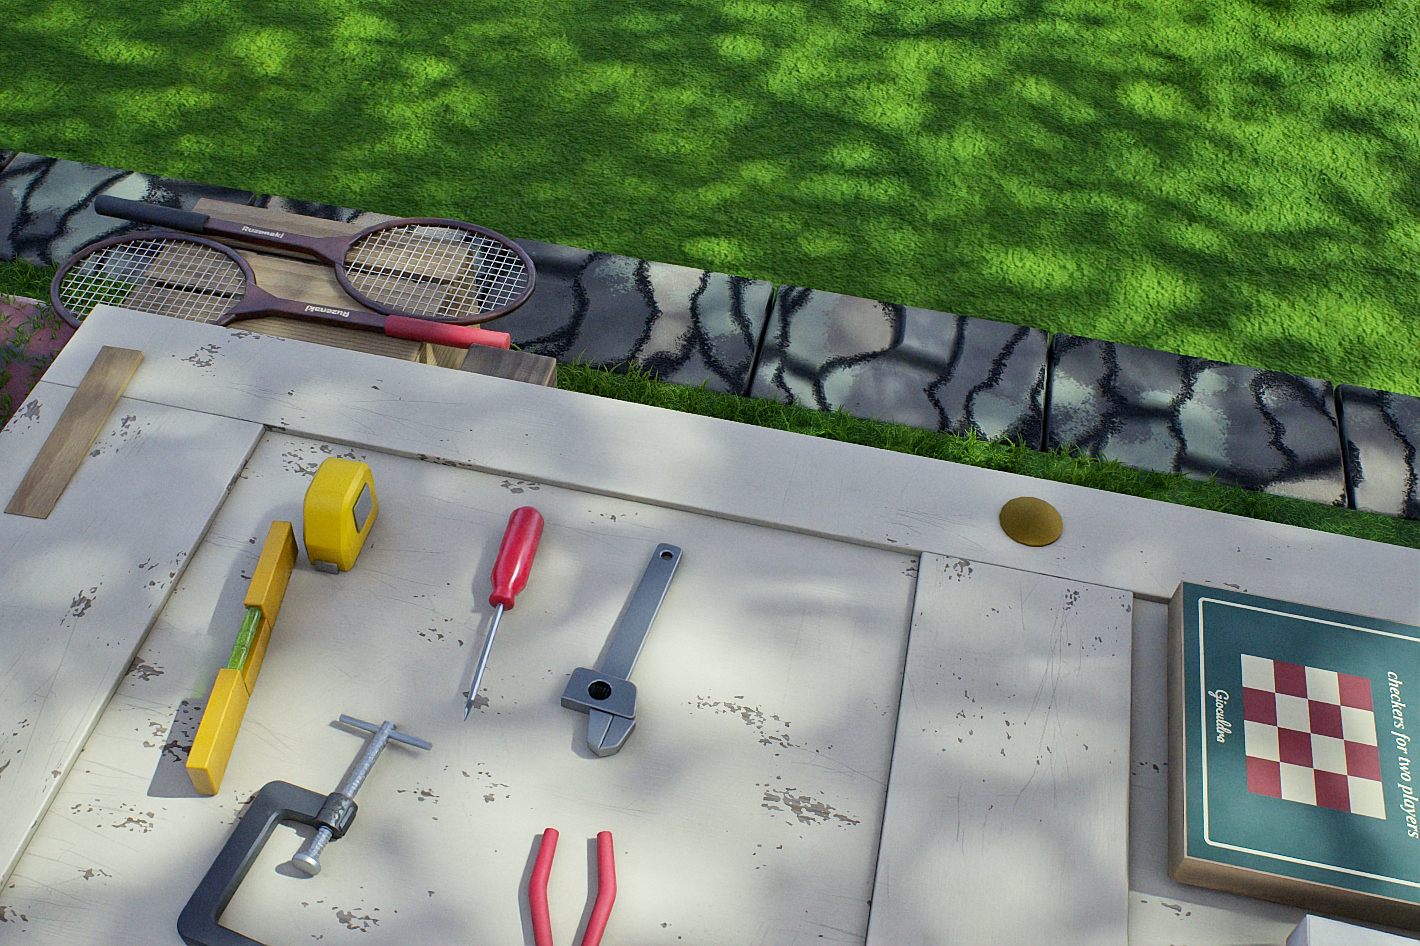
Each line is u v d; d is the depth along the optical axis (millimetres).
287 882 993
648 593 1164
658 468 1257
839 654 1144
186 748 1059
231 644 1122
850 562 1208
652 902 997
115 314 1353
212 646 1120
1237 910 1014
